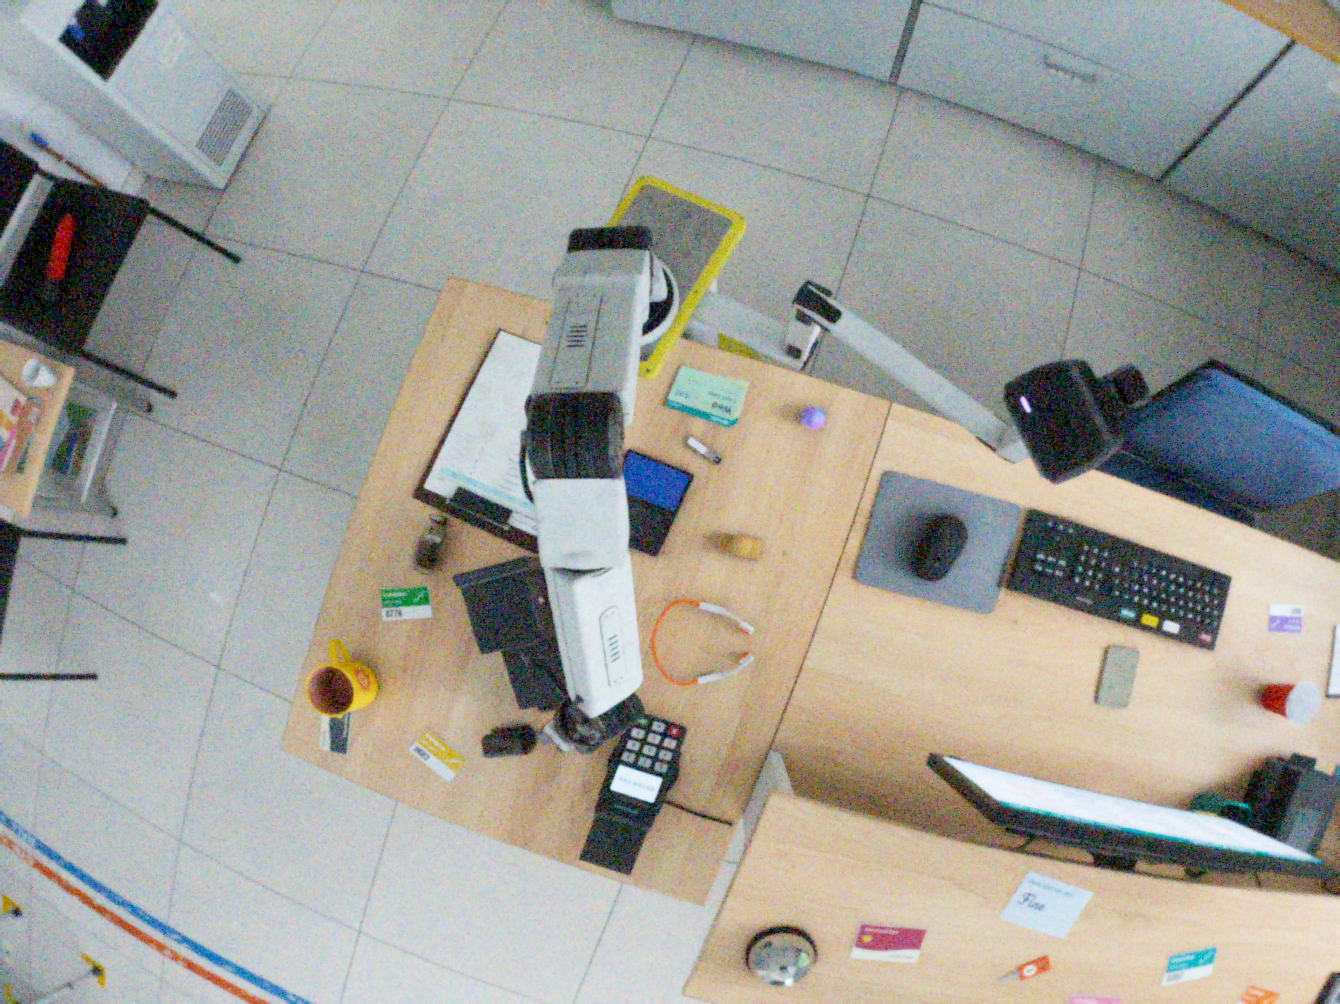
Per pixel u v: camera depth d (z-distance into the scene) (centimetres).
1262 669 126.9
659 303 108.1
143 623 212.6
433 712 133.1
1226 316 209.4
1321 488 129.4
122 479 218.3
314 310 221.2
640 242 92.7
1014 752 128.0
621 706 89.5
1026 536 130.8
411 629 135.0
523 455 74.3
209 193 228.7
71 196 178.4
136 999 197.2
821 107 221.9
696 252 111.5
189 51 182.5
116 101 166.3
